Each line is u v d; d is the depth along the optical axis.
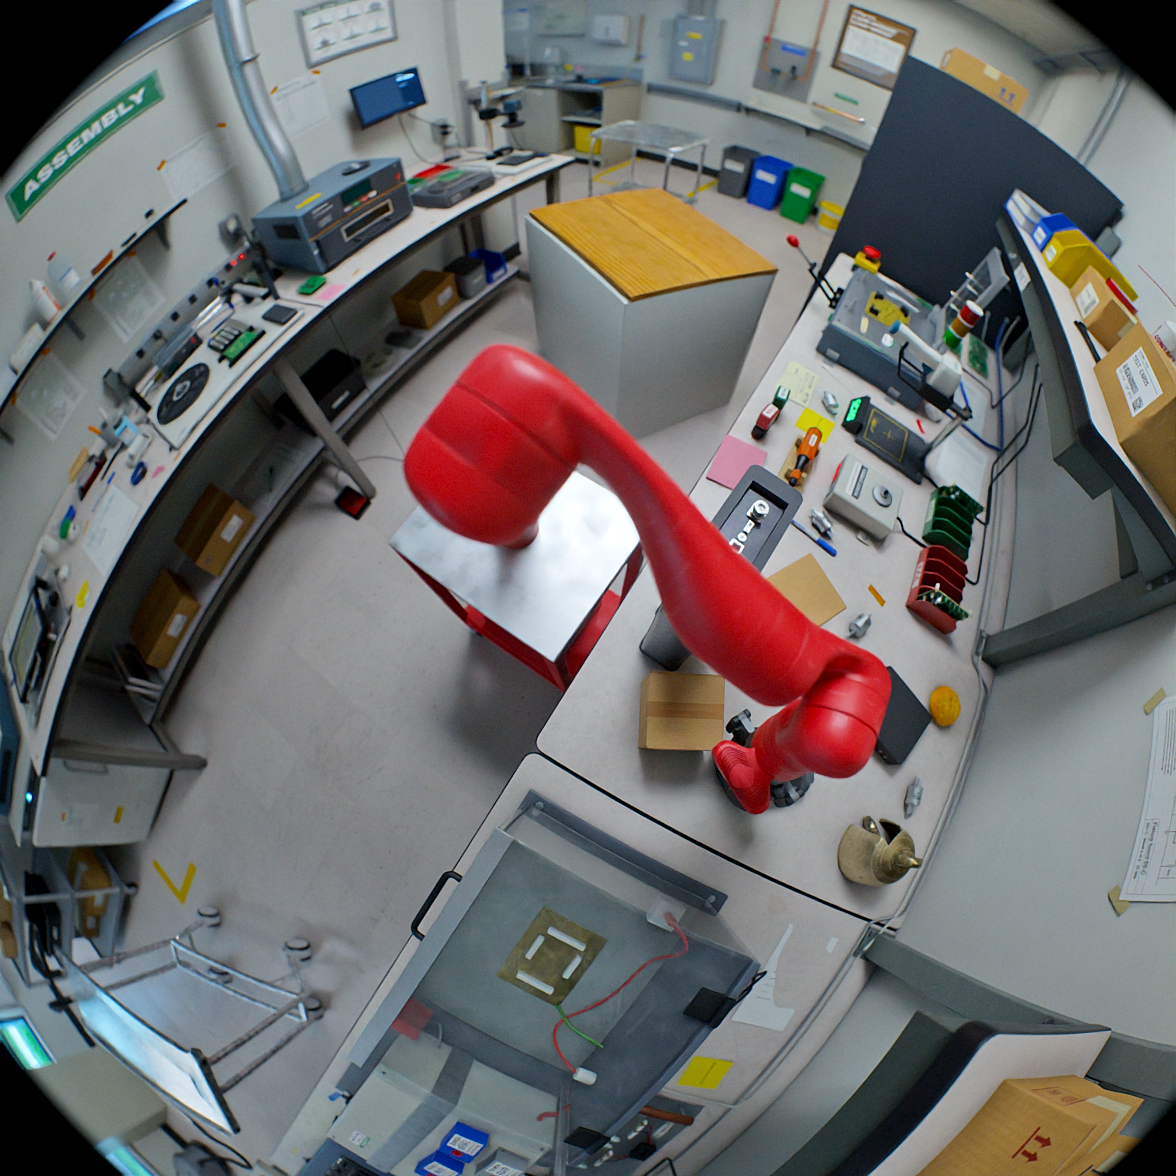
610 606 1.451
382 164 0.870
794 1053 0.512
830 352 0.932
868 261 1.064
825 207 2.507
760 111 2.024
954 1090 0.112
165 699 1.297
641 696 0.682
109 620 1.176
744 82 1.895
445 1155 0.301
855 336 0.861
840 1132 0.149
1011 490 0.889
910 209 0.888
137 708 1.226
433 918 0.575
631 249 1.228
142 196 0.428
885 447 0.865
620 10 1.443
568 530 0.912
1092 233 0.476
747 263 1.244
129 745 1.110
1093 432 0.287
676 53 1.759
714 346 1.539
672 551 0.259
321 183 0.852
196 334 0.880
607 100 2.182
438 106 1.127
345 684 1.538
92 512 0.742
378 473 1.806
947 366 0.627
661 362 1.492
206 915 1.094
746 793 0.445
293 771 1.421
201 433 0.822
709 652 0.280
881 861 0.544
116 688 1.294
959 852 0.582
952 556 0.751
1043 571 0.698
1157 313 0.324
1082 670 0.495
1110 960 0.181
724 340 1.529
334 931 1.246
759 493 0.490
